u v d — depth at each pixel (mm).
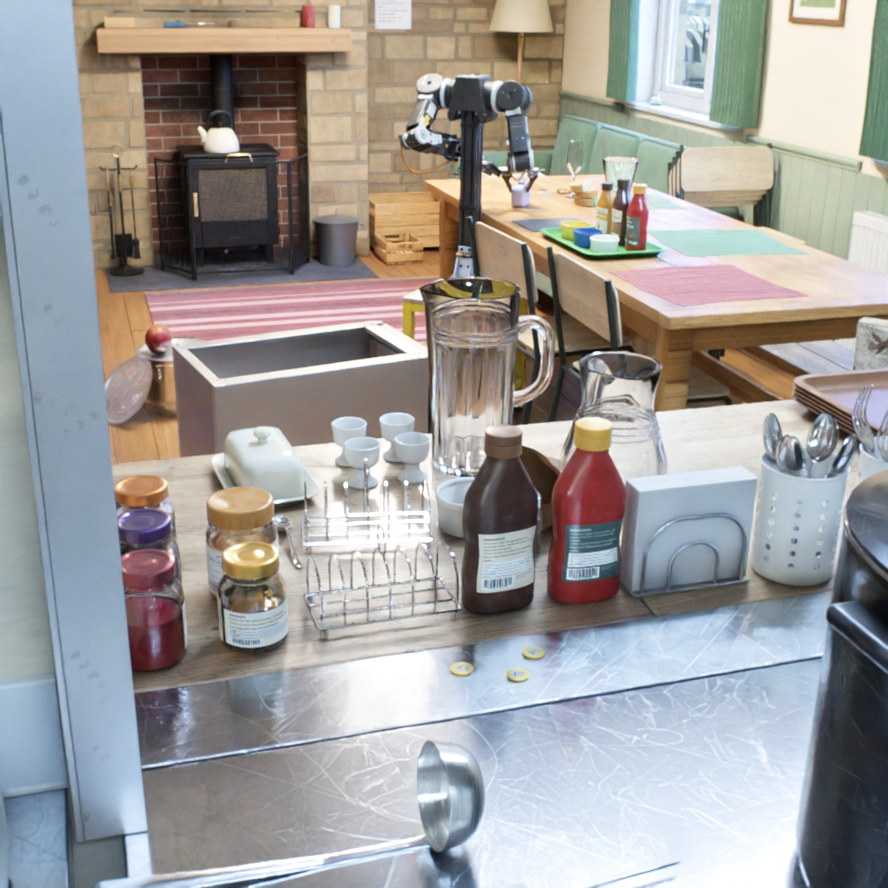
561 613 1298
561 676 1180
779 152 5225
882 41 4348
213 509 1267
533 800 1000
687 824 974
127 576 1139
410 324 4295
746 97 5305
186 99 6751
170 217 6423
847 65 4719
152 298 6036
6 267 853
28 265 774
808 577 1358
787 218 5215
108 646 887
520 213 4271
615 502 1280
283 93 6898
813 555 1348
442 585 1354
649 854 940
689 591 1349
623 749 1069
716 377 4391
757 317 3060
